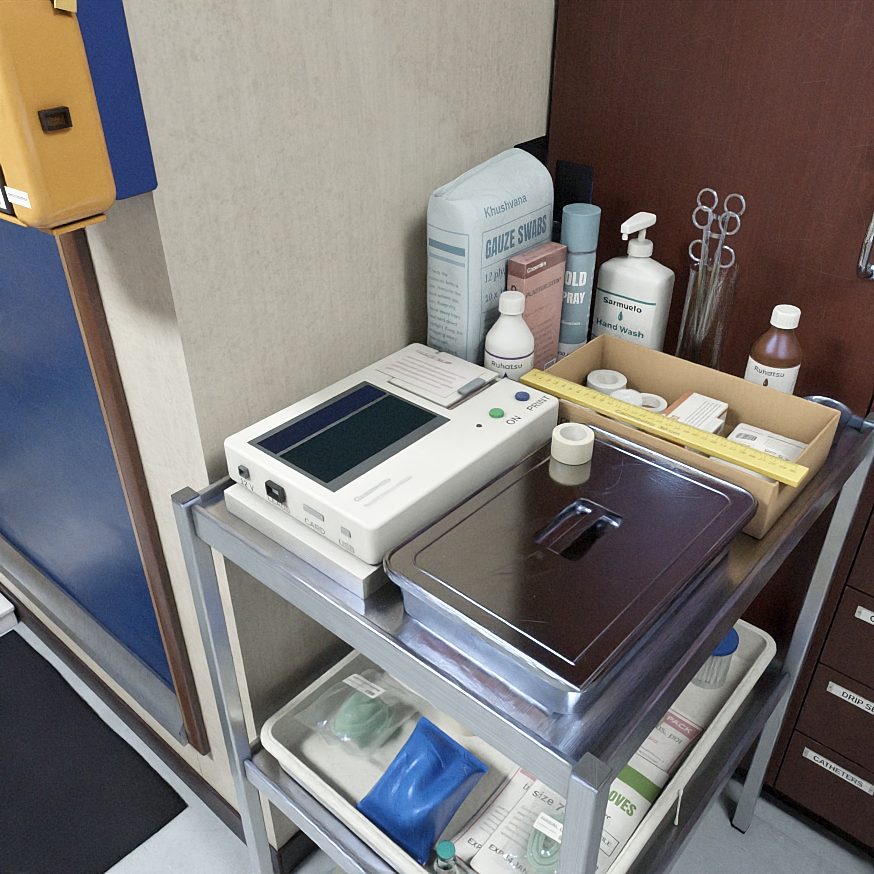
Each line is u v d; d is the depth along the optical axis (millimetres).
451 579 700
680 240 1100
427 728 1047
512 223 962
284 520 817
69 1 603
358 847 1008
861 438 961
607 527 776
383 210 983
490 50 1025
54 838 1423
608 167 1125
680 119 1033
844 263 977
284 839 1332
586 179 1054
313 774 1016
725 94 986
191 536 878
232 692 1026
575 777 591
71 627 1520
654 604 675
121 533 1223
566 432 859
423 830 970
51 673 1716
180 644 1202
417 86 953
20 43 589
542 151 1097
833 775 1311
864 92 892
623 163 1108
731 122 995
